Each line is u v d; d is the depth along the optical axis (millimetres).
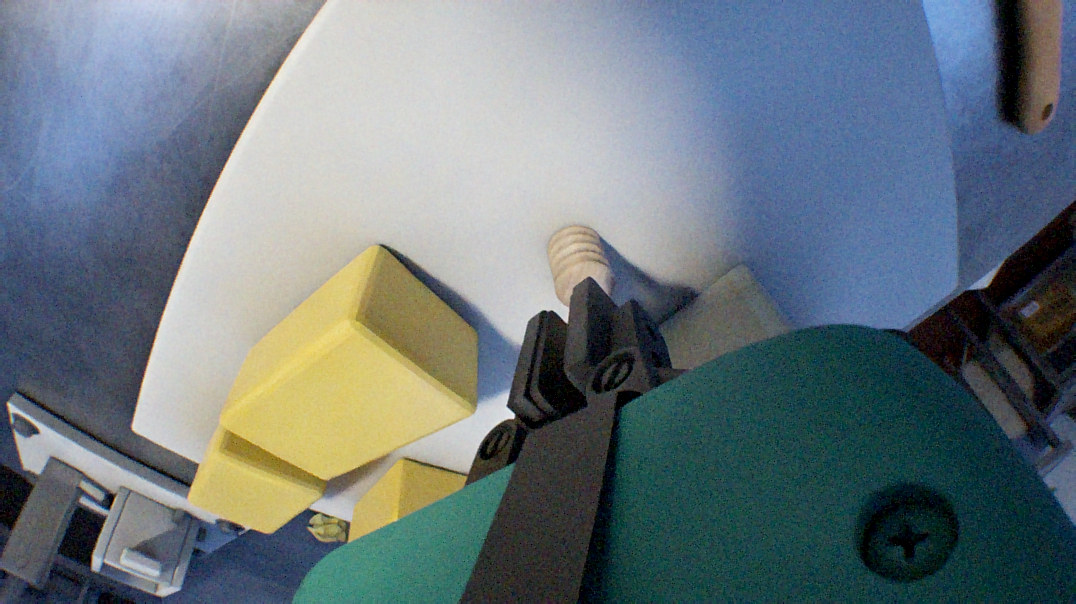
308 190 134
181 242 158
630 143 134
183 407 208
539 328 111
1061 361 1332
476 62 113
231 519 216
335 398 139
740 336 155
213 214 134
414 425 152
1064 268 1210
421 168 134
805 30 108
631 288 176
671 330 185
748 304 158
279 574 519
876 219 160
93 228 145
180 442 234
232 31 108
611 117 128
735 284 167
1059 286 1231
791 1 102
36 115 105
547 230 154
